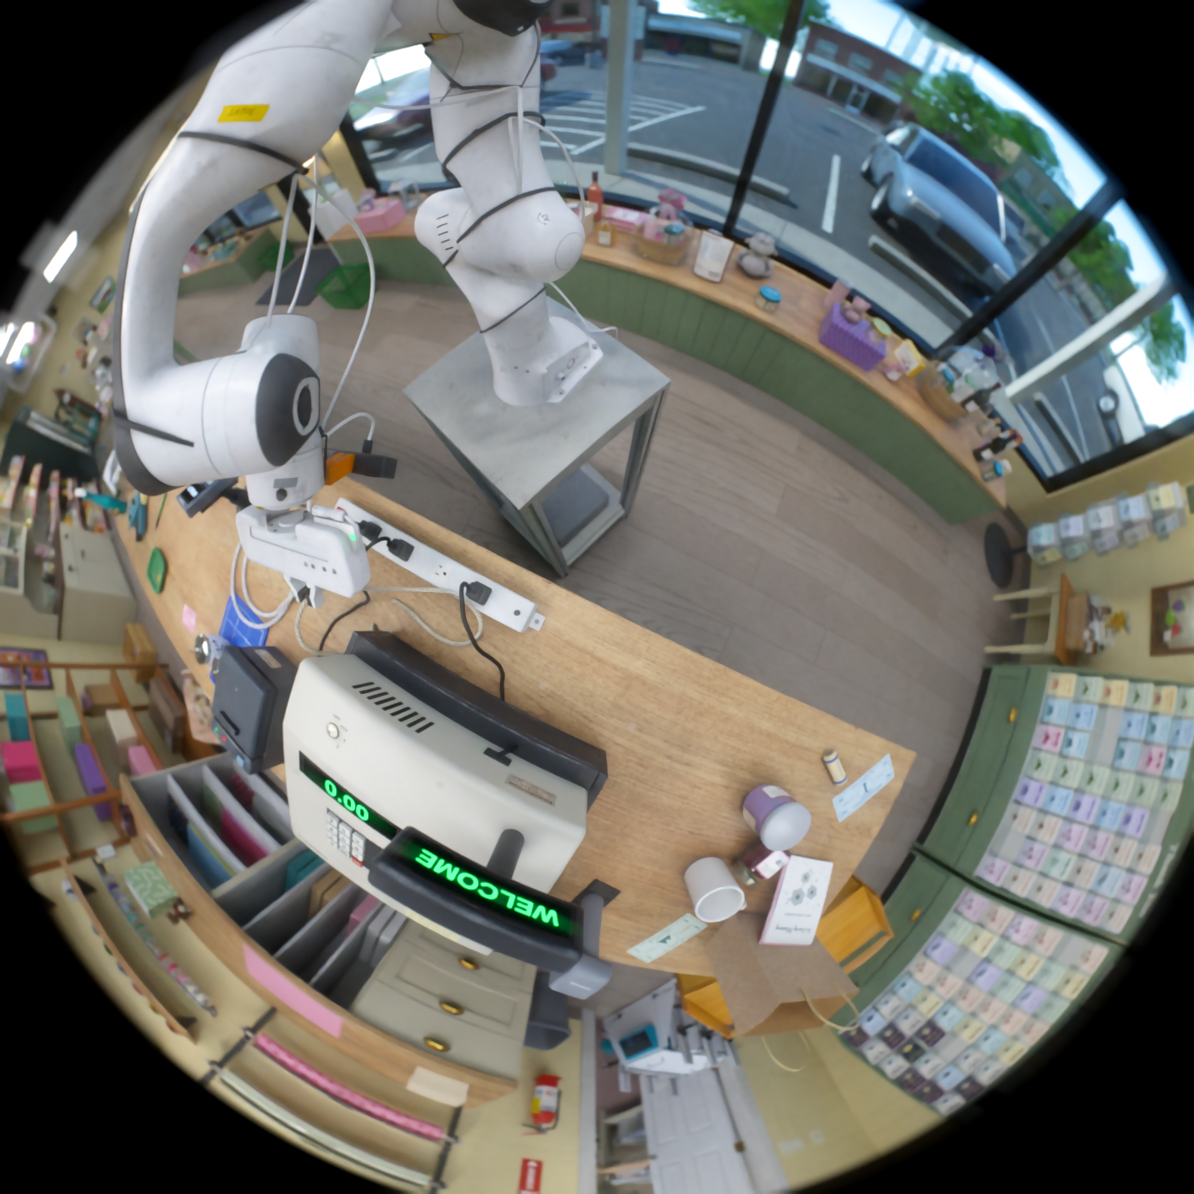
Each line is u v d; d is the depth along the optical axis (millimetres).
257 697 393
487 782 330
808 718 538
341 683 345
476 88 100
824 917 643
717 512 1540
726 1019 571
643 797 520
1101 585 747
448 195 255
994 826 818
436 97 104
